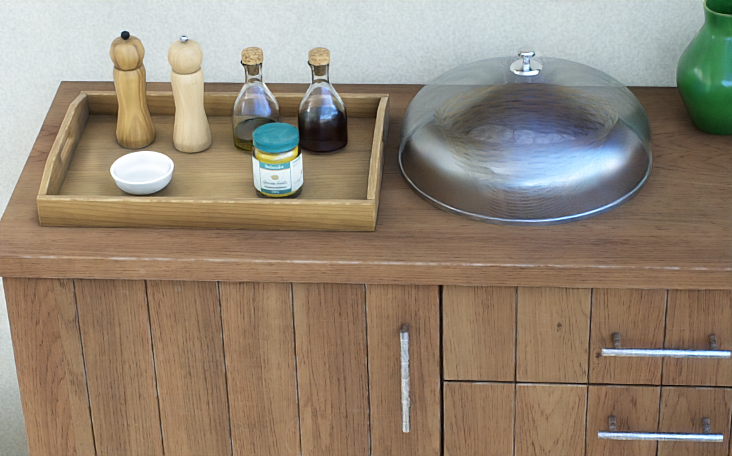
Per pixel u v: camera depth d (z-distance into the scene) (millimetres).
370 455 2746
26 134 3069
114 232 2626
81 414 2745
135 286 2618
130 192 2666
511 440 2709
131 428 2751
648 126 2826
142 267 2576
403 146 2789
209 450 2762
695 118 2794
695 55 2748
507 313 2594
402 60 2946
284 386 2690
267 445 2749
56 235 2624
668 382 2634
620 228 2595
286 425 2726
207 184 2708
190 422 2737
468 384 2663
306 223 2608
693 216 2614
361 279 2559
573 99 2651
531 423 2690
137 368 2693
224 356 2675
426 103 2838
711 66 2729
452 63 2942
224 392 2704
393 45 2933
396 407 2694
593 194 2670
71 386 2719
